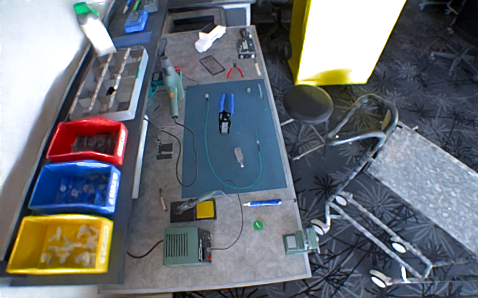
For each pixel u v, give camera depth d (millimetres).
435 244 1509
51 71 621
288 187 877
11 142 478
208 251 728
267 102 1100
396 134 956
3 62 466
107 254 424
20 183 492
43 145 534
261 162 926
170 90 1037
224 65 1259
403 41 2840
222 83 1178
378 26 1814
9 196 460
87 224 458
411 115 2152
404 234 1562
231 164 933
